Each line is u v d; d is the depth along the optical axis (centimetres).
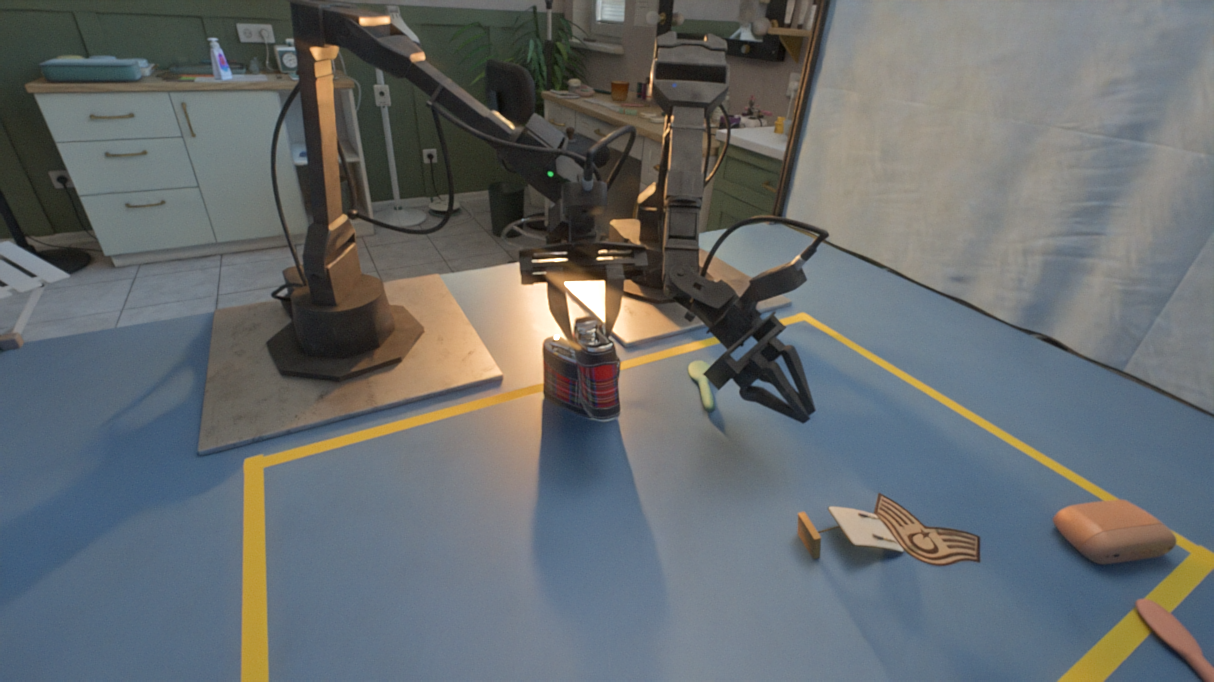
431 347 81.9
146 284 242.5
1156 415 77.7
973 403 78.0
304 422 66.4
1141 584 53.5
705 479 62.8
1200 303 77.6
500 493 59.5
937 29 100.8
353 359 76.7
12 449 61.5
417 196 348.8
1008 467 66.9
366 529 54.7
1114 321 86.0
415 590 49.3
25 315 146.7
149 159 238.3
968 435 71.8
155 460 61.2
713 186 184.8
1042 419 75.6
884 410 75.6
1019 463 67.7
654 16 245.9
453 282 103.1
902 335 94.0
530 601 48.9
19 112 246.7
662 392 76.6
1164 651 47.8
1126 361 86.2
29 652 43.2
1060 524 57.3
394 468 61.9
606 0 319.1
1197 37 73.0
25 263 154.9
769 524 57.7
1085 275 89.3
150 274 251.0
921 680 44.7
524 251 63.2
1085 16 82.2
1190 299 78.4
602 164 212.5
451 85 64.6
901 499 61.6
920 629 48.5
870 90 114.1
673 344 87.8
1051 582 53.2
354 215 76.6
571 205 56.5
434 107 61.9
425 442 65.7
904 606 50.3
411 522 55.7
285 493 58.1
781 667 45.0
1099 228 86.3
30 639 44.1
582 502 59.0
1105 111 82.0
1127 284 83.7
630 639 46.4
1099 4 80.6
